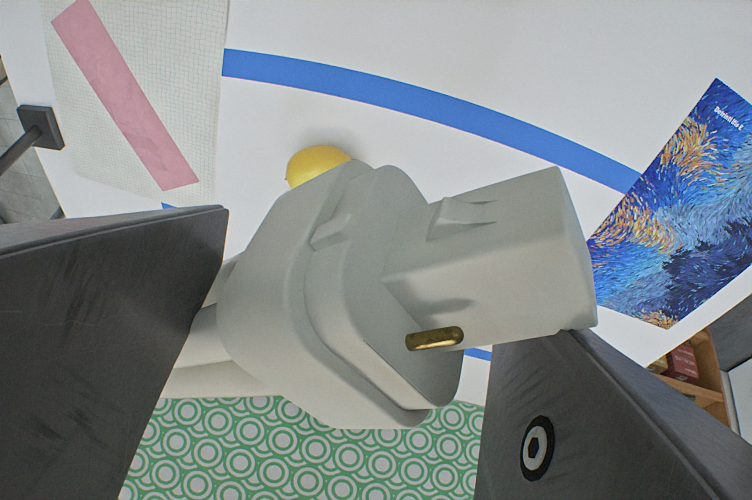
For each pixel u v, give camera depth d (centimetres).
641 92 24.4
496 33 23.9
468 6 22.7
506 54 25.1
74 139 37.1
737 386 191.4
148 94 31.8
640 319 46.8
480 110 29.6
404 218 5.4
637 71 23.2
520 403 5.4
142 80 30.5
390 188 5.4
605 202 34.0
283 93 31.1
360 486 65.2
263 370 5.2
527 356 5.5
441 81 28.1
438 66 27.1
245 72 29.6
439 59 26.6
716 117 23.5
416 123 31.8
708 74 21.1
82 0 23.0
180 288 6.1
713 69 20.6
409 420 5.8
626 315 46.9
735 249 33.5
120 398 5.0
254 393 7.7
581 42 22.8
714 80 21.2
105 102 32.6
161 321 5.7
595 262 40.6
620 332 50.1
